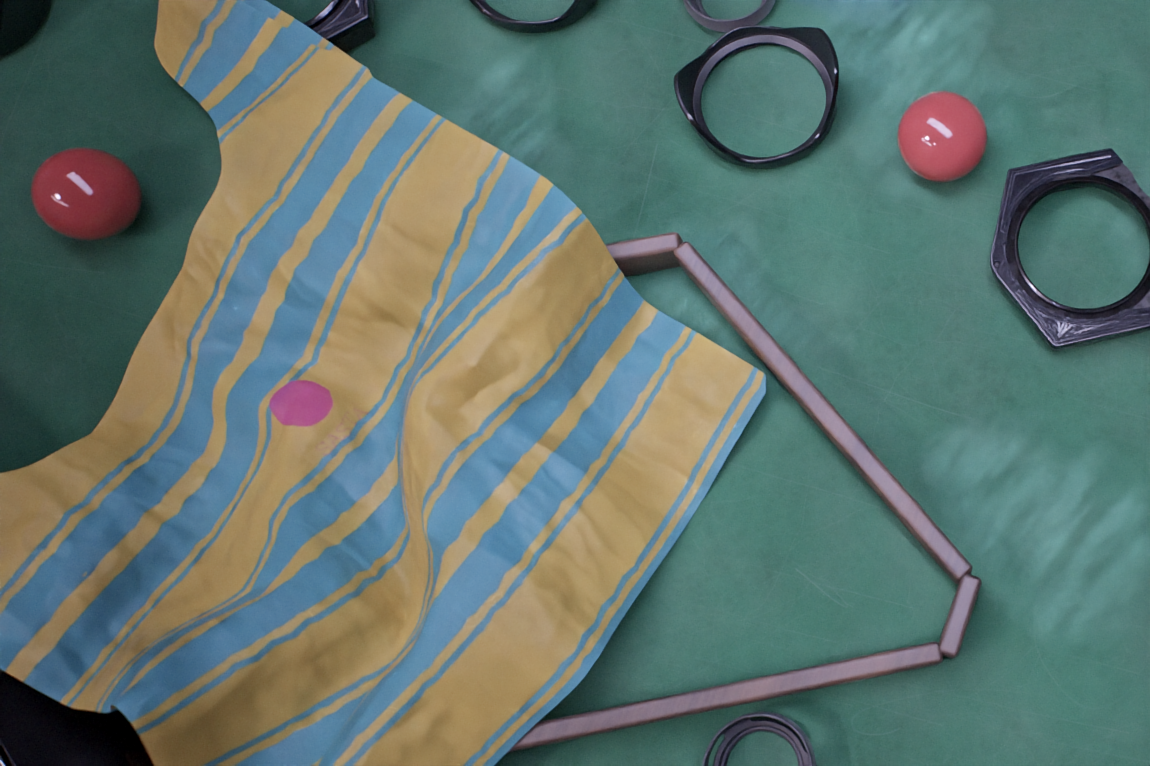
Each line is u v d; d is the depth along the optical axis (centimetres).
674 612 66.6
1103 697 65.9
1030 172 70.6
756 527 67.8
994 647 66.4
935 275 71.5
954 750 65.1
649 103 73.8
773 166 72.1
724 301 67.8
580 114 73.6
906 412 69.5
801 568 67.3
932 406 69.6
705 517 67.9
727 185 72.6
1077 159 70.8
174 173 72.3
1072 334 68.3
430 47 74.5
